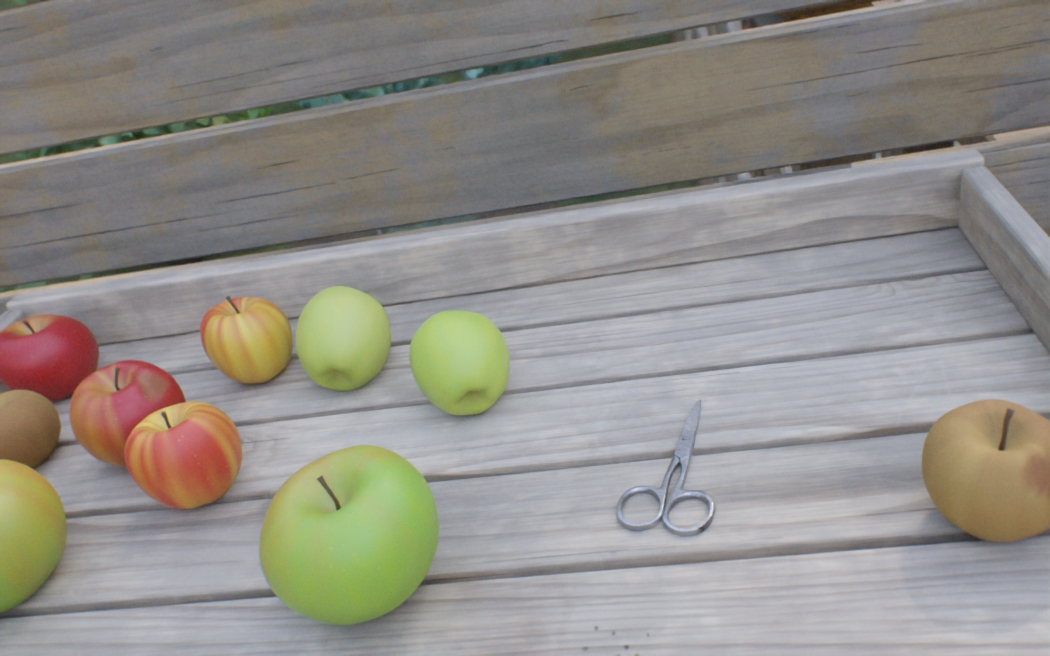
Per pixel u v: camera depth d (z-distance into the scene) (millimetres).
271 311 662
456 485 532
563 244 700
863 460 482
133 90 745
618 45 4735
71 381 703
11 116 766
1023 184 730
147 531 555
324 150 762
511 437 561
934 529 433
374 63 716
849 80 695
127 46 724
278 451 600
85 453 647
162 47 722
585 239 696
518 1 681
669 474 497
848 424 508
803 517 456
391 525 421
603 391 583
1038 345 534
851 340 576
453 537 495
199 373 715
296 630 460
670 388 571
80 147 2709
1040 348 531
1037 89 688
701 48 690
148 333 780
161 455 523
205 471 536
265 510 549
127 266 842
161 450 524
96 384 600
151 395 593
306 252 738
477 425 579
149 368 607
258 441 615
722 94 709
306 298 747
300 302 750
